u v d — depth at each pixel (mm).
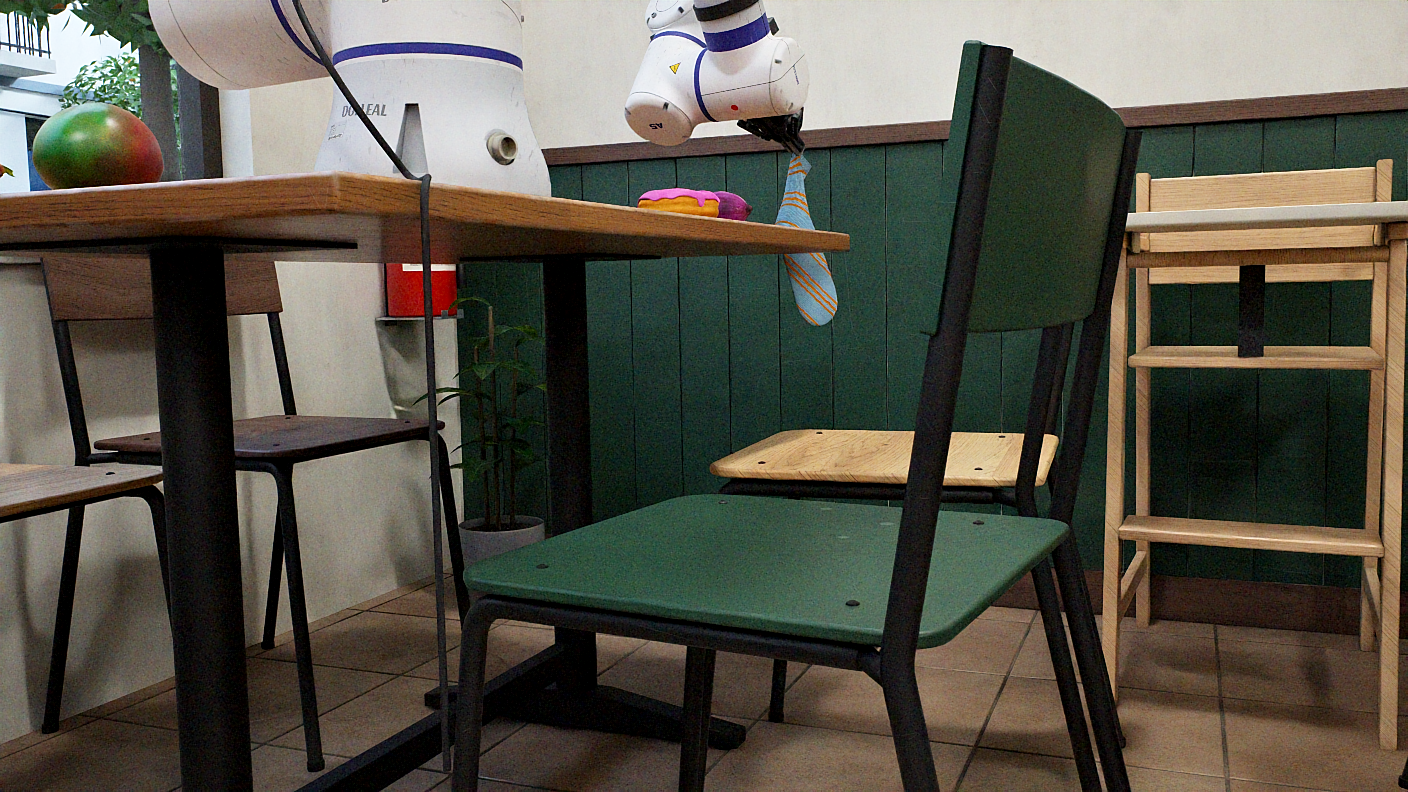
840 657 766
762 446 1609
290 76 1094
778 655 790
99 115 974
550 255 1661
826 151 2517
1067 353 1675
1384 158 2135
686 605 813
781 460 1476
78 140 954
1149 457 2248
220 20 1046
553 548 998
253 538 2298
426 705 1922
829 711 1881
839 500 2575
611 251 1599
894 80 2461
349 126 951
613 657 2179
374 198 784
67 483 1407
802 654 780
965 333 681
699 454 2689
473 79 957
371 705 1950
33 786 1652
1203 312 2270
